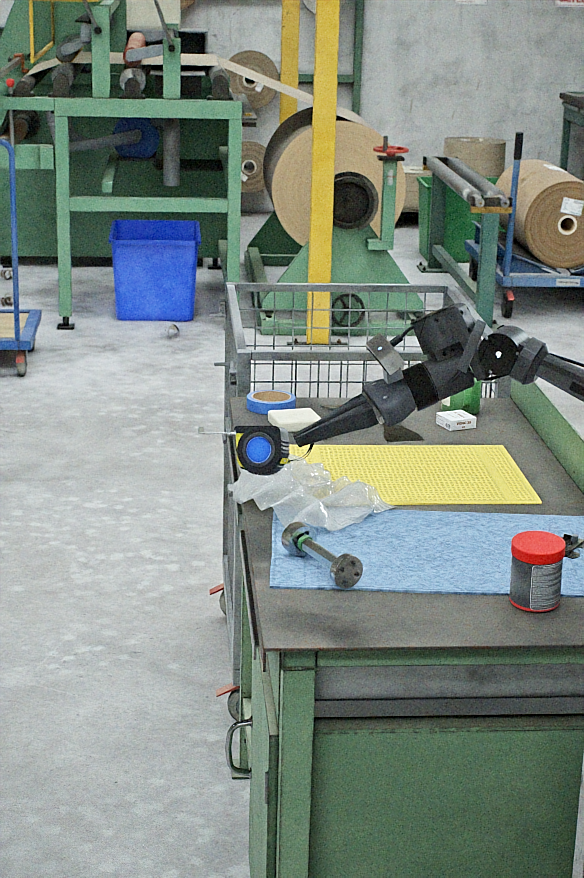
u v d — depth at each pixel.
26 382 6.343
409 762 2.208
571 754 2.225
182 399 6.162
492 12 10.227
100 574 4.437
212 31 10.126
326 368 6.671
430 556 2.366
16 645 3.977
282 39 8.606
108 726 3.578
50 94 6.919
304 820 2.173
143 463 5.392
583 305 7.995
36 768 3.389
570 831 2.265
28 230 8.528
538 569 2.154
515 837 2.261
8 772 3.370
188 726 3.588
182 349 6.922
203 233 8.608
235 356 3.583
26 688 3.750
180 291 7.384
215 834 3.155
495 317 7.682
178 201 7.085
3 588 4.324
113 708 3.663
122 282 7.347
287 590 2.238
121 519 4.864
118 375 6.480
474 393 3.089
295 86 8.692
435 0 10.174
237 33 10.142
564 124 10.361
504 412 3.131
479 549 2.399
